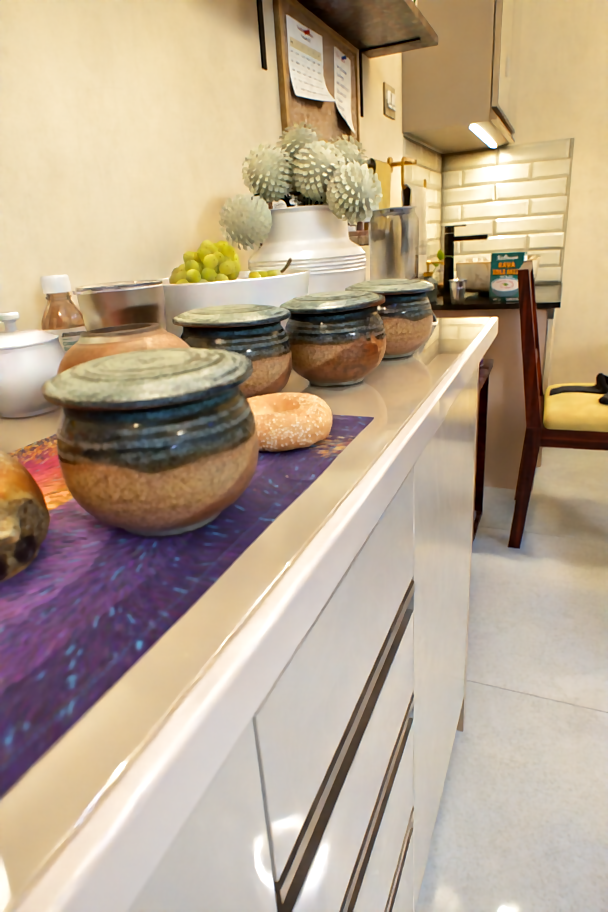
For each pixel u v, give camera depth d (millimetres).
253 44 1086
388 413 487
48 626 237
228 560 277
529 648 1477
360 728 482
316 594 274
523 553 1903
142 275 855
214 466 275
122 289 545
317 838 397
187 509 277
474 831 1041
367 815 513
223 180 1031
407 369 636
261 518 317
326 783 394
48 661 217
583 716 1264
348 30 1428
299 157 790
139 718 188
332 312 530
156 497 268
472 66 1897
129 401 249
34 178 670
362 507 331
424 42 1562
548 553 1893
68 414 278
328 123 1416
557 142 2472
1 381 523
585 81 2367
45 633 233
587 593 1677
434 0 1874
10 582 272
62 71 693
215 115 992
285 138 843
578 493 2291
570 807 1071
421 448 469
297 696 333
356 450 408
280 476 371
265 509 327
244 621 234
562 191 2526
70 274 730
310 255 823
